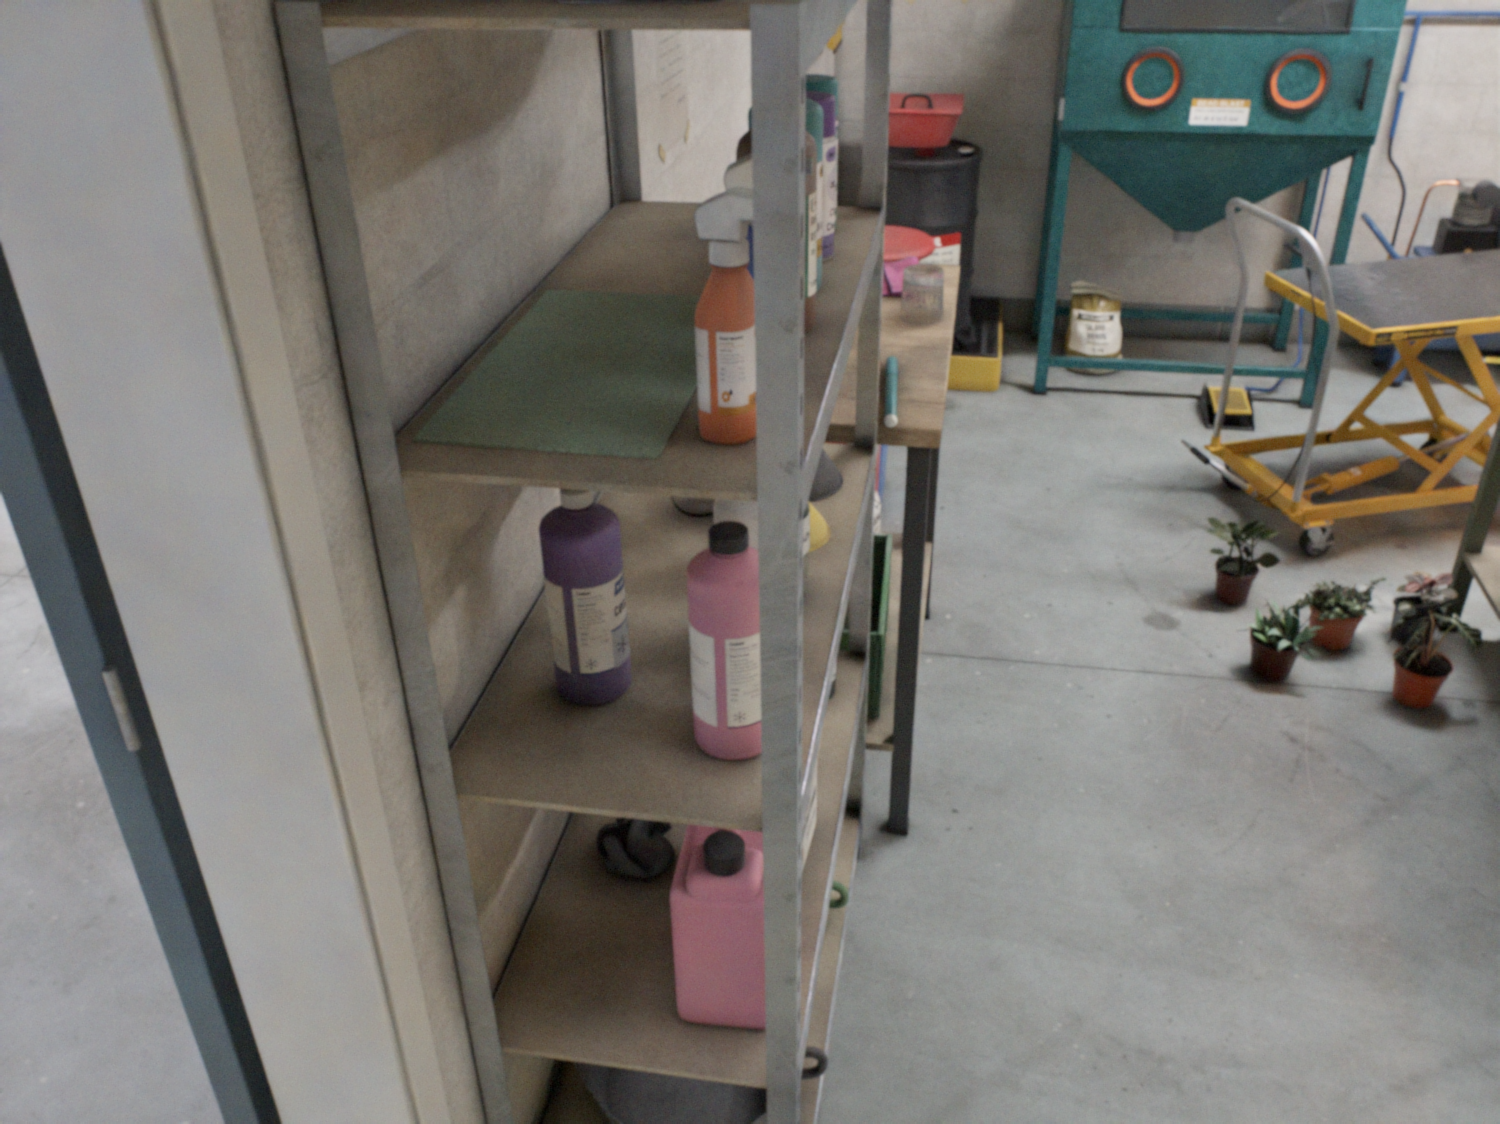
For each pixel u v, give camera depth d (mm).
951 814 2564
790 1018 1434
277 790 1158
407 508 1270
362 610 1190
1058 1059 2066
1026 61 4349
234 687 1103
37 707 2929
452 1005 1494
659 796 1342
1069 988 2188
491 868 1591
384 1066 1341
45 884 2446
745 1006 1539
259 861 1212
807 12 954
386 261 1185
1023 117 4441
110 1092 2048
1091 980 2201
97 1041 2133
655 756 1398
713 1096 1899
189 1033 2143
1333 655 3004
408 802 1326
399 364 1228
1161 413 4176
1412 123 4236
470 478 1149
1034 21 4282
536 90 1544
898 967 2234
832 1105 2002
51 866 2488
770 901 1347
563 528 1371
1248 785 2621
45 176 888
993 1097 2008
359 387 1118
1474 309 3150
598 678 1455
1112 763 2688
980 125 4479
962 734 2780
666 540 1802
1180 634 3090
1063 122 3843
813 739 1416
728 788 1350
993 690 2913
